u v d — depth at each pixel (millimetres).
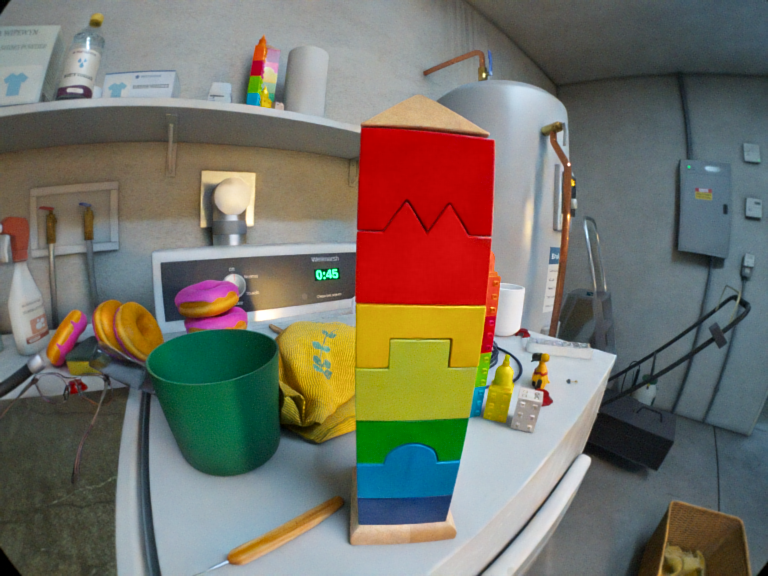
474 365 138
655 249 1542
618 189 1706
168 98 384
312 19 731
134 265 585
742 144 895
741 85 767
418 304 131
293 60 603
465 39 1181
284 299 650
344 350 337
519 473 218
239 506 170
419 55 1027
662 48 973
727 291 1129
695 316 1324
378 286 128
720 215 1072
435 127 118
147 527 138
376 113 960
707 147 1115
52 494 99
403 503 154
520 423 280
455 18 1117
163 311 487
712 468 811
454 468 150
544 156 737
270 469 217
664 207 1453
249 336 282
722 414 1089
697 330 1310
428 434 144
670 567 437
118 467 165
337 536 159
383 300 130
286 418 253
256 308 608
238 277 568
